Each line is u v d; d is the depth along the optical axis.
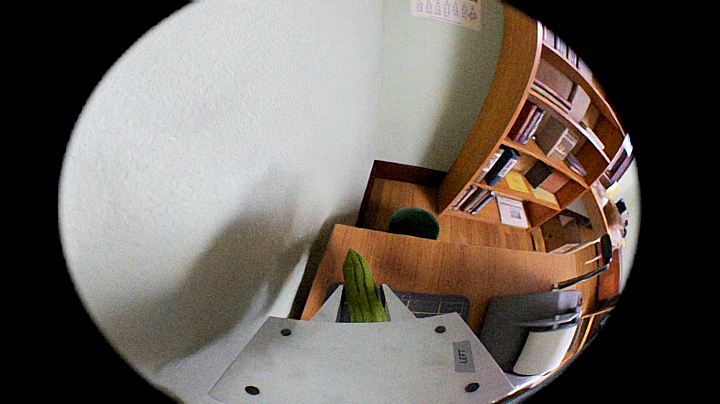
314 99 0.163
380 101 0.779
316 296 0.226
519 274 0.214
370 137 0.721
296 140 0.160
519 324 0.093
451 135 0.850
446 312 0.197
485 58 0.351
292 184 0.178
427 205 1.190
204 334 0.066
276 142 0.130
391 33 0.391
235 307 0.107
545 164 0.597
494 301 0.175
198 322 0.065
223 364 0.069
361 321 0.144
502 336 0.111
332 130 0.249
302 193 0.208
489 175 0.738
